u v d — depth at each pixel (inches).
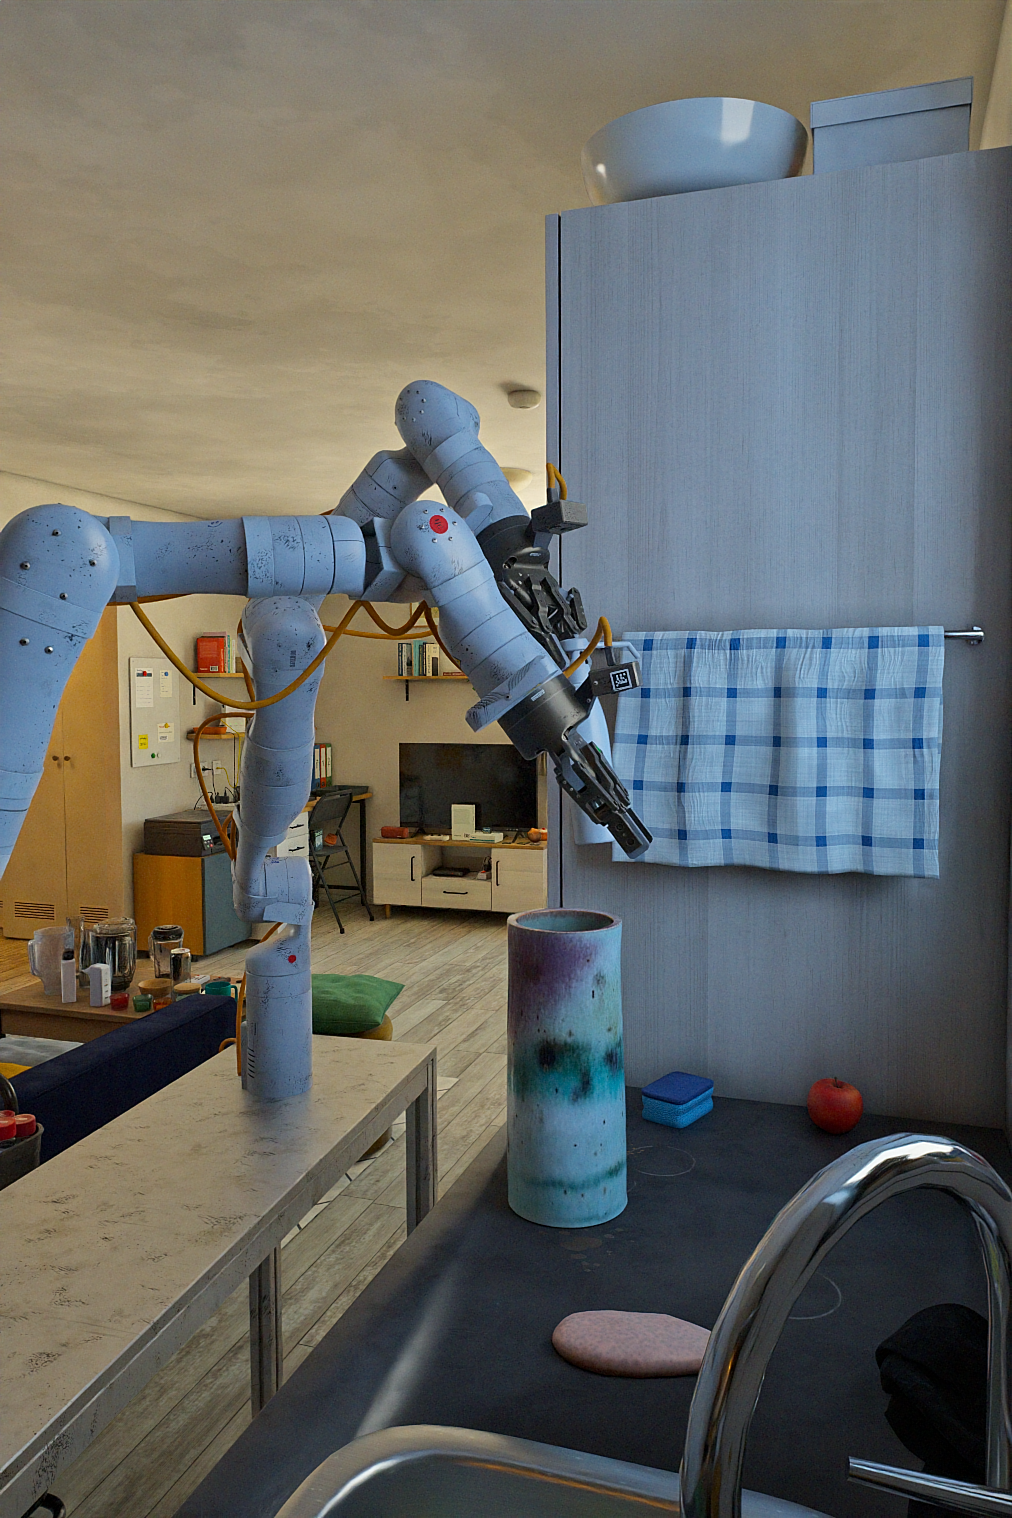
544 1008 43.38
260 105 71.75
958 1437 29.71
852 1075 55.22
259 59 66.45
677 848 55.22
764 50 65.77
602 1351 34.43
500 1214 44.74
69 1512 77.02
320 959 229.84
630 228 56.69
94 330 117.42
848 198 53.27
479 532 45.44
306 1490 29.44
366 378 136.58
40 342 121.47
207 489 214.74
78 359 127.93
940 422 52.45
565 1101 43.28
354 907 282.50
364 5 61.19
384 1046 69.05
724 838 54.74
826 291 53.80
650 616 57.34
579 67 67.49
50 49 65.29
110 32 63.61
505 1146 51.26
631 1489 29.46
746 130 56.32
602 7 61.48
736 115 55.99
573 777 37.10
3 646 32.94
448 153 78.41
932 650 51.05
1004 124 61.44
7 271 100.46
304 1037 61.35
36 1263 43.45
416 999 200.64
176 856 226.89
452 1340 36.21
